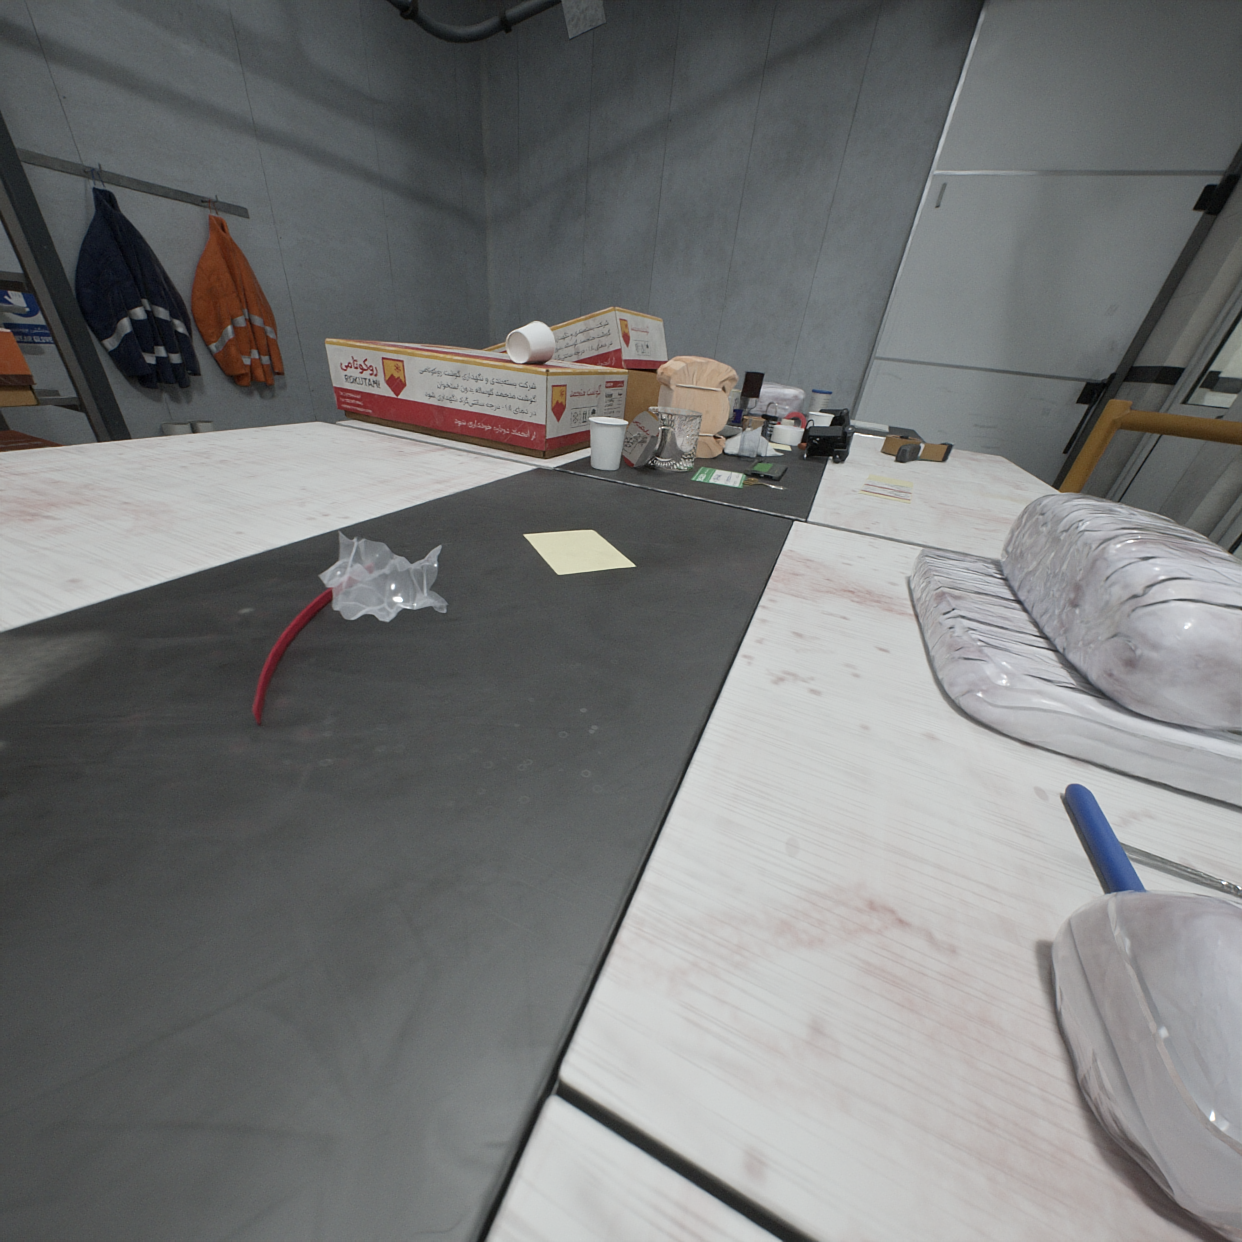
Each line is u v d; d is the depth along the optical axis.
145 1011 0.180
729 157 4.019
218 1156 0.151
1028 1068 0.191
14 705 0.300
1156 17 2.871
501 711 0.339
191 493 0.649
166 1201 0.143
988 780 0.328
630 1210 0.150
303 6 3.102
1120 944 0.185
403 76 3.793
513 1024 0.187
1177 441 3.022
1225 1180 0.143
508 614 0.456
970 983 0.216
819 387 4.480
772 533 0.748
